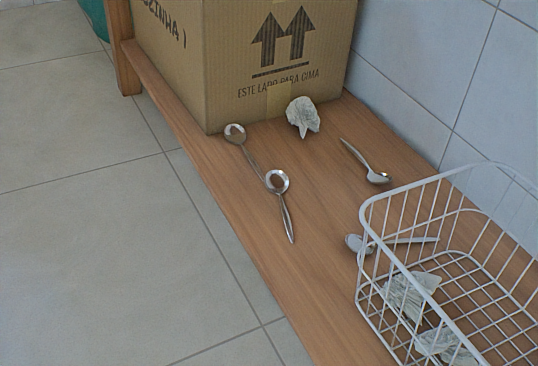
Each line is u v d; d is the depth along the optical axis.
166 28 0.906
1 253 0.868
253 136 0.903
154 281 0.840
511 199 0.767
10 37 1.389
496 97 0.739
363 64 0.994
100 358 0.742
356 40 0.993
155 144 1.093
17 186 0.984
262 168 0.842
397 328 0.639
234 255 0.886
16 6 1.512
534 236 0.748
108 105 1.186
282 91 0.915
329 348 0.615
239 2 0.765
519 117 0.714
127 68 1.170
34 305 0.799
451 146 0.845
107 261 0.865
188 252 0.886
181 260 0.873
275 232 0.742
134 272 0.851
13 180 0.995
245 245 0.730
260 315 0.803
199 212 0.956
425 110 0.876
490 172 0.788
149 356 0.747
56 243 0.889
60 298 0.810
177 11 0.831
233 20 0.779
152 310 0.801
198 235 0.915
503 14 0.691
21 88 1.218
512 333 0.641
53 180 1.000
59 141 1.085
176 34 0.869
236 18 0.779
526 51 0.675
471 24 0.743
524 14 0.662
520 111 0.710
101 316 0.790
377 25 0.926
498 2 0.692
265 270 0.692
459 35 0.768
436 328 0.609
